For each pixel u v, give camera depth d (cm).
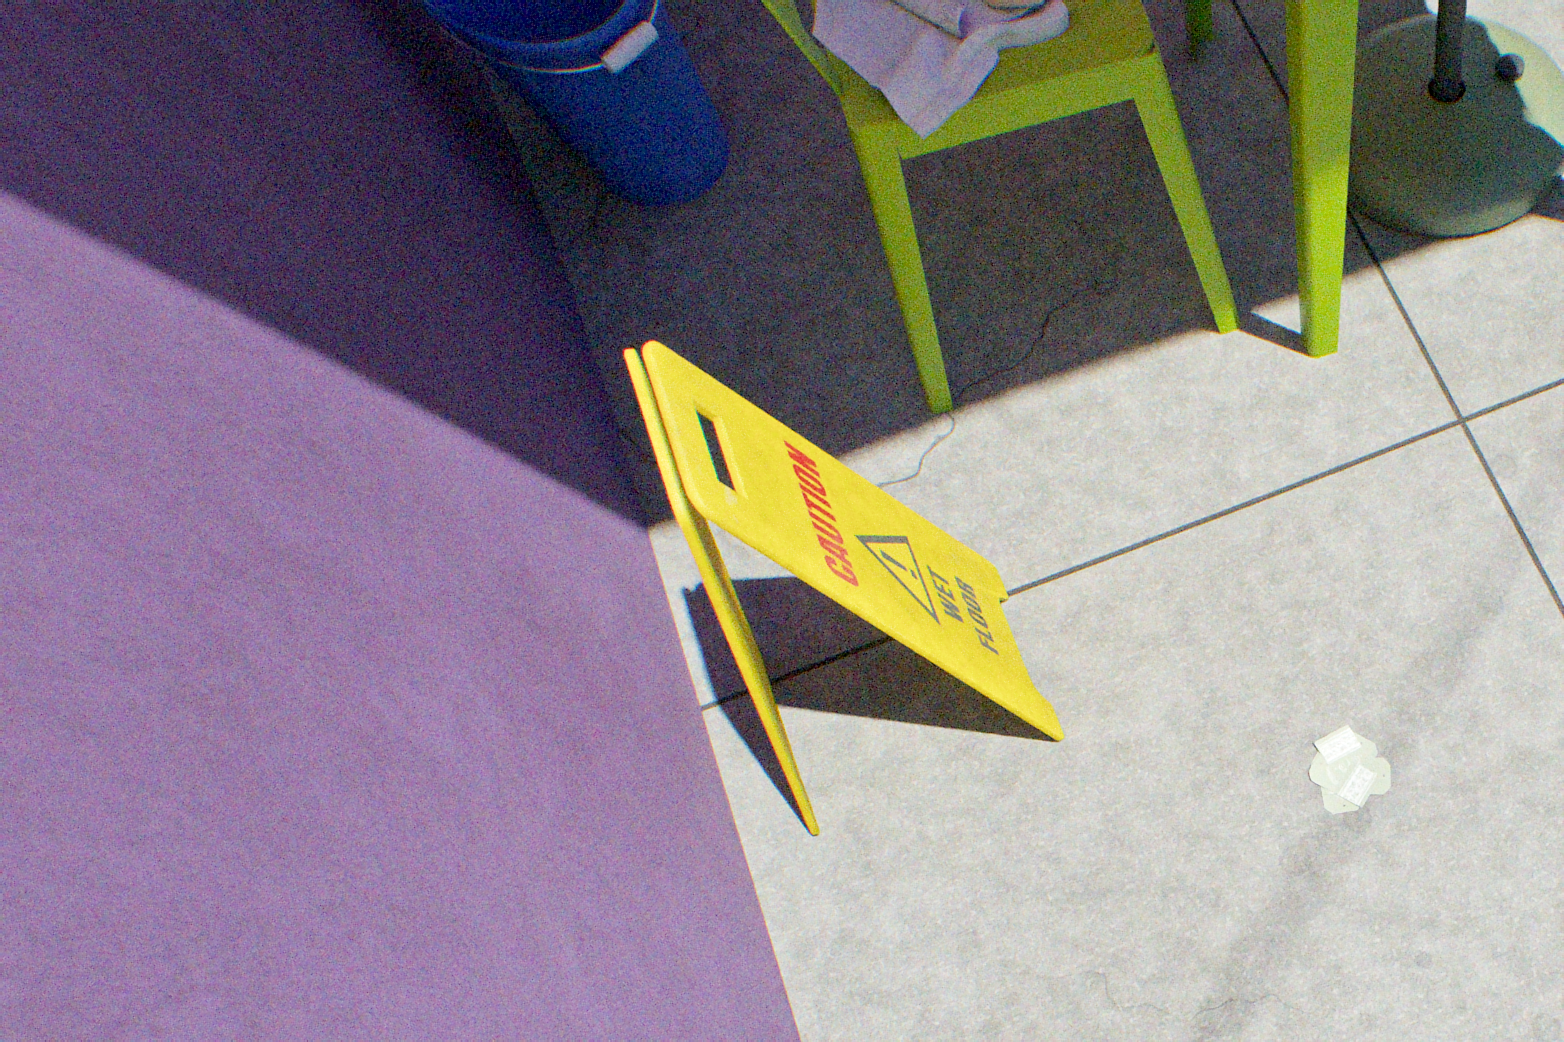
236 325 108.7
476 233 163.7
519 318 163.3
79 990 69.8
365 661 100.2
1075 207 192.1
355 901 87.4
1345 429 179.4
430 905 94.6
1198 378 182.4
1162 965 156.1
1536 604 170.6
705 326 186.5
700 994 132.4
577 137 180.9
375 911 88.8
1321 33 136.4
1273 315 185.5
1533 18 202.3
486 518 129.9
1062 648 169.6
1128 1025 153.9
